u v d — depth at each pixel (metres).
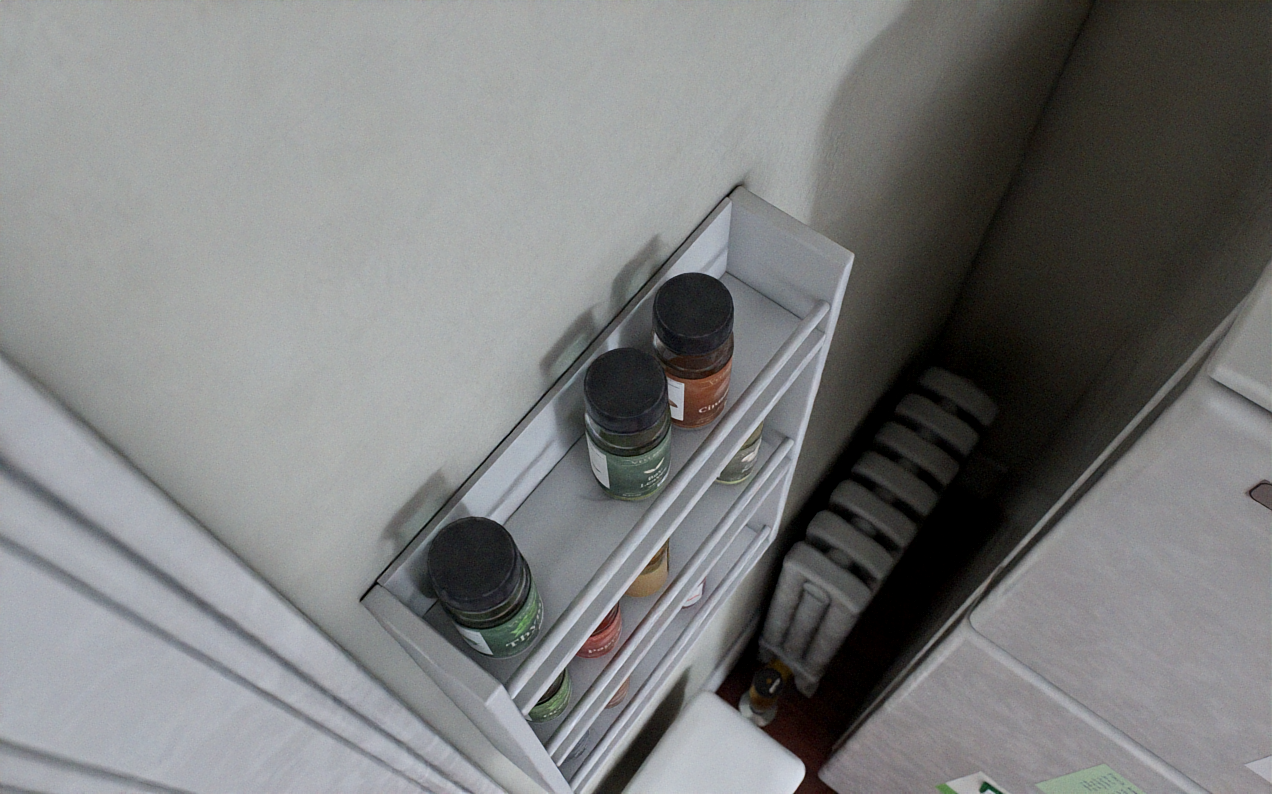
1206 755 0.873
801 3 0.524
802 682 2.090
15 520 0.254
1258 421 0.555
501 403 0.499
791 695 2.157
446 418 0.460
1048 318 1.761
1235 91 1.244
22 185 0.227
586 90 0.400
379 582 0.494
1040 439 2.040
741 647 2.071
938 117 0.924
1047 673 0.954
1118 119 1.378
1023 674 0.996
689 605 0.928
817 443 1.450
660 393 0.498
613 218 0.485
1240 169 1.318
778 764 1.564
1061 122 1.441
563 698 0.688
